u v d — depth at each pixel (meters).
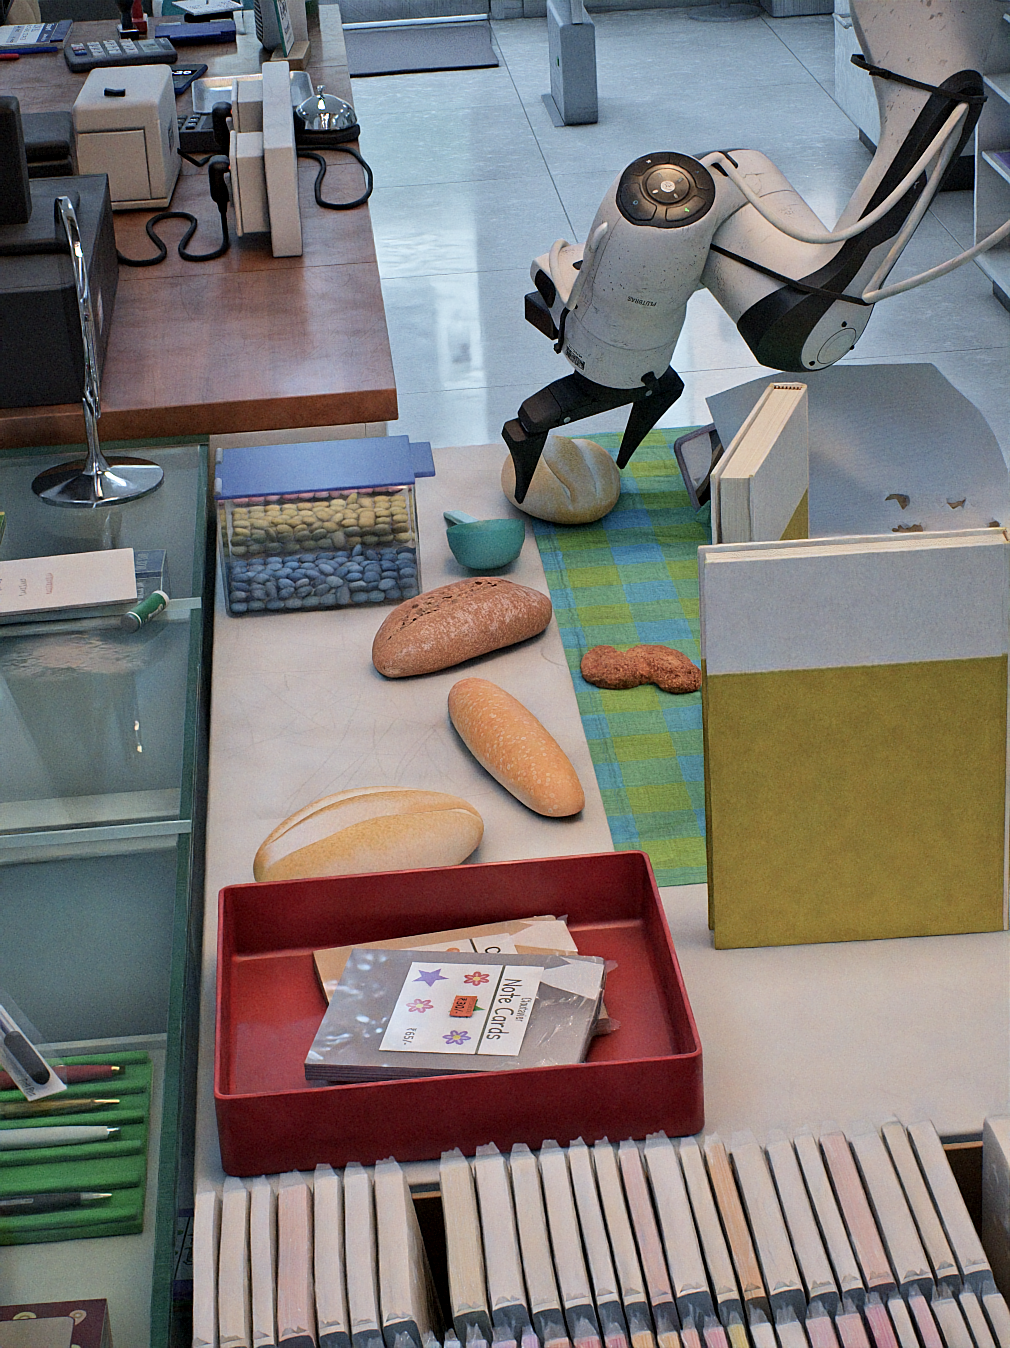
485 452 2.443
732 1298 1.280
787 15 8.414
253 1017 1.584
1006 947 1.615
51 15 5.411
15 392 2.460
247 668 2.042
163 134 3.062
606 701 1.953
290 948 1.647
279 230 2.859
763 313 2.037
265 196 2.866
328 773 1.874
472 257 6.178
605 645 2.003
